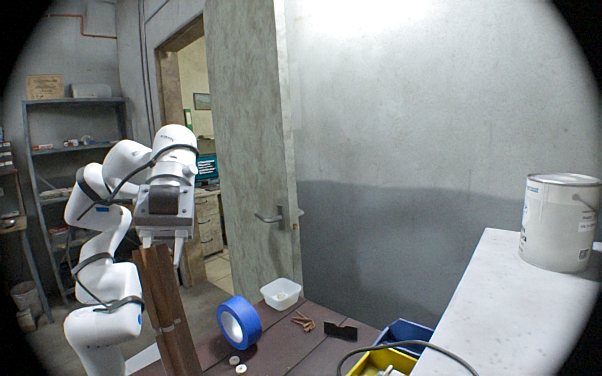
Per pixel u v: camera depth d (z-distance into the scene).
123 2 2.349
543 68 0.609
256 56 0.934
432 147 0.845
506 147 0.708
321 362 0.569
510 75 0.665
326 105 1.076
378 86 0.922
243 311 0.597
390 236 1.001
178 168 0.419
